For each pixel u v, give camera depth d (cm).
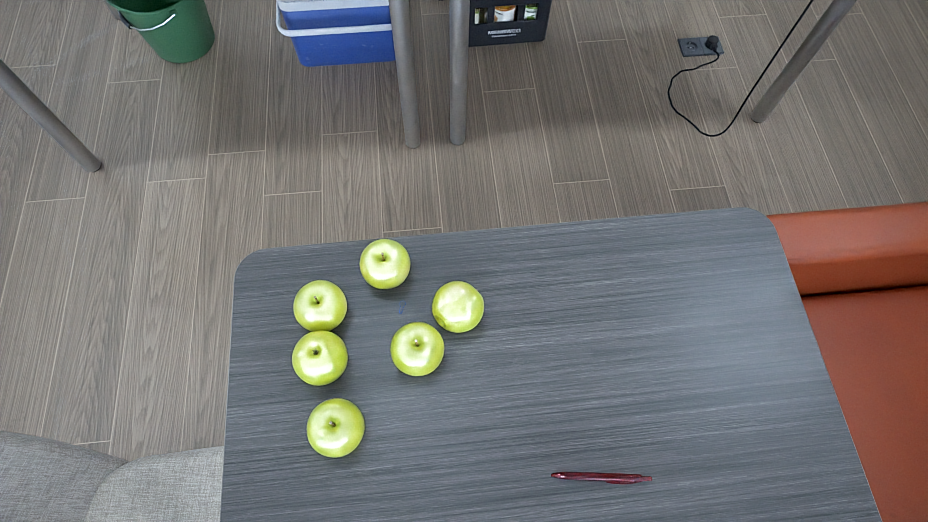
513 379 87.9
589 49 213.5
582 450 83.9
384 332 90.7
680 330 91.5
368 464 82.7
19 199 184.7
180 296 172.1
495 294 93.5
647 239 97.9
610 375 88.4
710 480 82.5
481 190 188.4
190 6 190.8
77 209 183.5
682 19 220.2
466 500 80.9
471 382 87.7
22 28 213.9
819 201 188.5
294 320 91.3
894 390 118.2
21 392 160.1
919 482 111.0
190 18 193.8
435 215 184.4
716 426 85.5
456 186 188.9
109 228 181.0
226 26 215.7
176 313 170.0
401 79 164.3
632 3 223.3
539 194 188.1
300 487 81.3
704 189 189.7
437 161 192.7
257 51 211.0
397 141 195.8
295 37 195.3
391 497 81.0
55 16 216.5
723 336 91.2
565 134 197.9
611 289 94.1
